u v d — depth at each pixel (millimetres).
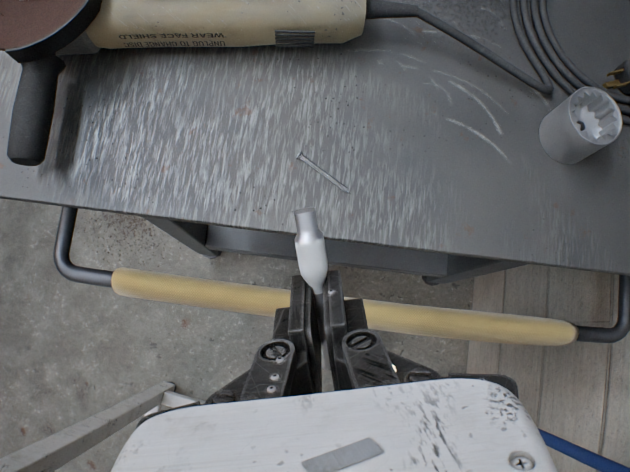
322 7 346
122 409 827
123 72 391
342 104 391
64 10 323
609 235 378
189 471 98
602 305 682
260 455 99
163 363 1211
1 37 318
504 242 374
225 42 371
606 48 411
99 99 386
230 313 1240
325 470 92
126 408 841
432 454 93
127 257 1258
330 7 347
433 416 104
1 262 1244
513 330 440
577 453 488
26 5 330
